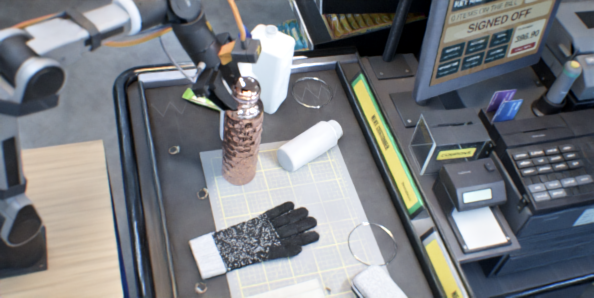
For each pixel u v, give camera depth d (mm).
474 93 1448
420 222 1265
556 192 1245
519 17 1279
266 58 1299
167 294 1098
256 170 1300
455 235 1262
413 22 1681
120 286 1072
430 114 1325
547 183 1254
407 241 1243
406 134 1434
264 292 1123
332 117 1435
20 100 813
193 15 987
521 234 1288
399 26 1490
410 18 1692
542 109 1414
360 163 1358
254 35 1308
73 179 1199
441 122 1314
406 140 1422
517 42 1330
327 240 1214
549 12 1322
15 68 813
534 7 1284
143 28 938
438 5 1136
